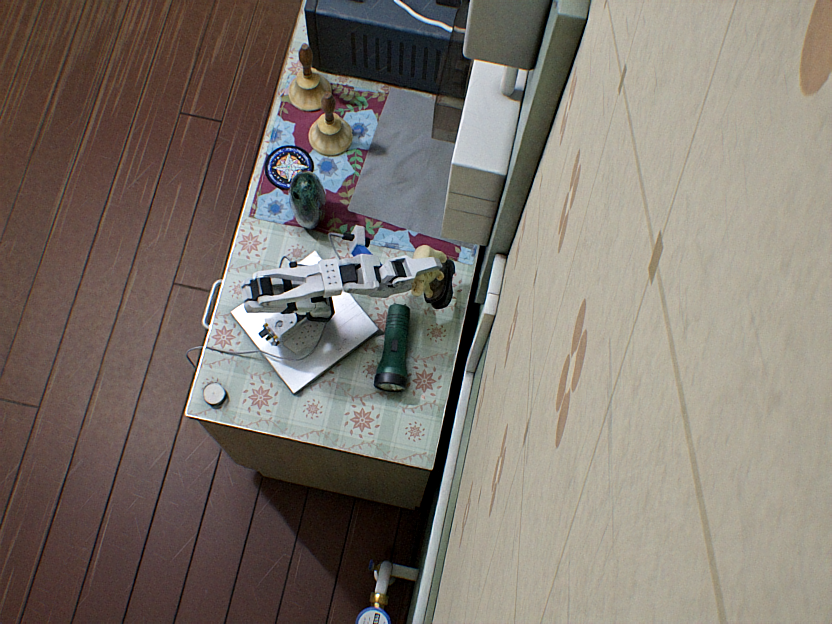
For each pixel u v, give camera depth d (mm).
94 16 2851
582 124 593
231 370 1797
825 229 153
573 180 574
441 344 1820
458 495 1139
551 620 325
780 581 141
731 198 212
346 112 1944
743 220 200
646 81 372
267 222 1877
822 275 150
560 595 319
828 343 142
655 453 232
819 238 154
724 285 203
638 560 226
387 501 2441
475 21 930
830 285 146
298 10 2873
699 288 223
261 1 2878
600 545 272
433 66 1863
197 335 2598
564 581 317
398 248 1868
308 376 1783
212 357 1802
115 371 2566
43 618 2394
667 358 240
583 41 726
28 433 2516
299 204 1755
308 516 2477
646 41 395
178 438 2522
